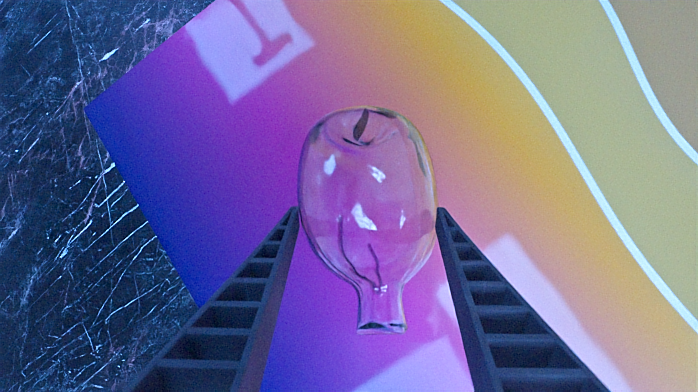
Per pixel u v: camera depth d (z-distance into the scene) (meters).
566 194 0.399
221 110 0.474
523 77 0.417
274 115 0.462
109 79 0.507
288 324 0.435
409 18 0.445
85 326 0.478
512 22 0.425
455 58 0.432
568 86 0.409
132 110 0.495
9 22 0.546
